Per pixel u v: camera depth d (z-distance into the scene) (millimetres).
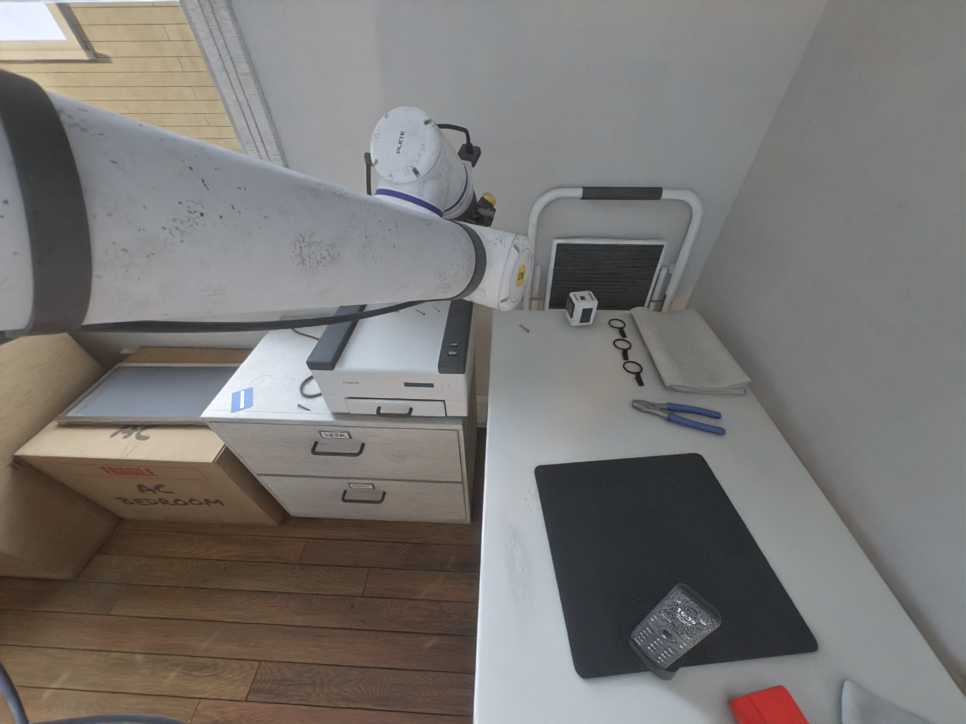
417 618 1072
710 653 446
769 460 653
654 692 423
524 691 424
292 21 715
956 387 462
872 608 484
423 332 872
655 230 974
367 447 948
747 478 627
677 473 630
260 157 879
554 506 587
